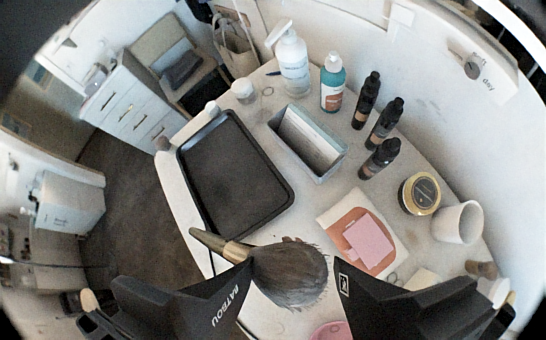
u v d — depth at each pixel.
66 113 1.575
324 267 0.087
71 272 1.039
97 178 1.559
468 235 0.181
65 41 0.515
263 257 0.096
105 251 1.305
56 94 1.285
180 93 1.081
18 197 0.603
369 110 0.311
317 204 0.357
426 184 0.264
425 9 0.108
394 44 0.240
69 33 0.498
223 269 0.349
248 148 0.443
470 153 0.203
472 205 0.185
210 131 0.492
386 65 0.294
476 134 0.175
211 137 0.486
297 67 0.358
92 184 1.483
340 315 0.252
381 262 0.242
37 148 0.795
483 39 0.076
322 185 0.369
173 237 1.188
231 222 0.385
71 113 1.650
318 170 0.357
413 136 0.348
